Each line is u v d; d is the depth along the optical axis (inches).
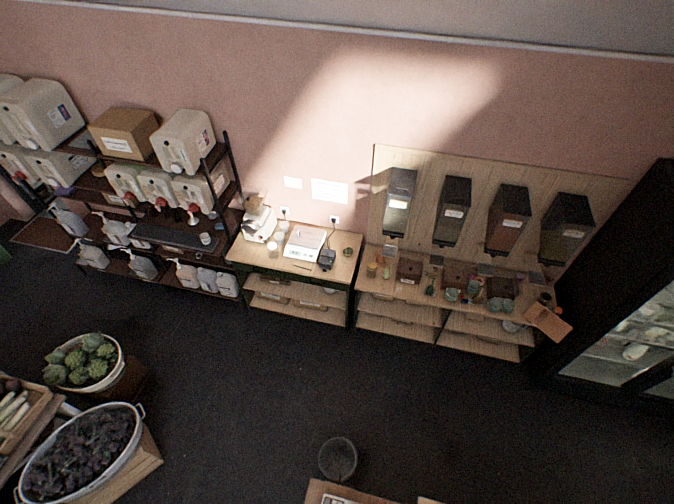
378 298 129.40
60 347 111.35
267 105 95.98
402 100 86.15
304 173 110.77
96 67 99.91
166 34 87.88
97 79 102.88
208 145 102.01
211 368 129.61
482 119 84.97
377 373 128.74
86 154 104.74
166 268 146.66
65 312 144.21
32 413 88.47
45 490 84.90
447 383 126.55
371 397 123.30
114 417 95.75
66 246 166.57
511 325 117.92
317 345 135.59
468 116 85.23
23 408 87.91
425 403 122.11
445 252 120.93
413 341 136.85
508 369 129.95
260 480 107.46
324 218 123.90
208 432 115.91
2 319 142.01
